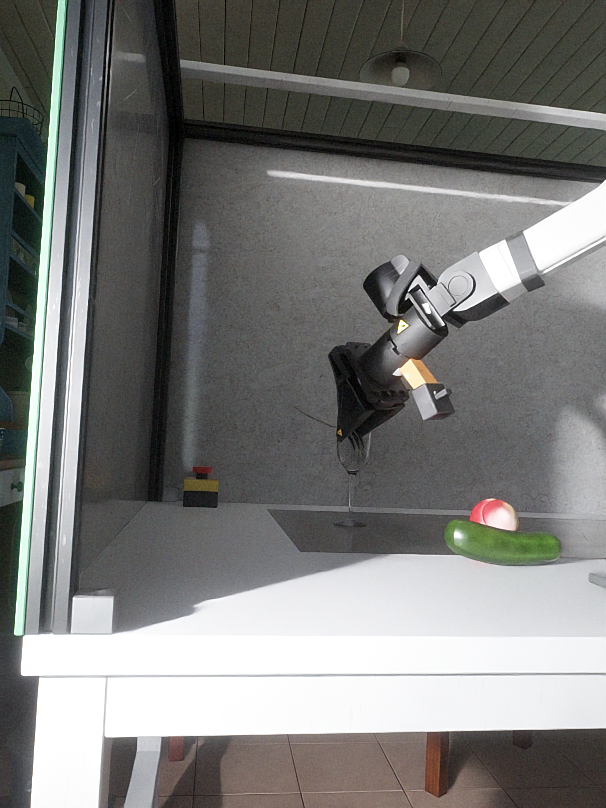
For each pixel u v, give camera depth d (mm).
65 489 457
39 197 3326
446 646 491
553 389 1541
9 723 1902
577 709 515
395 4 2442
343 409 888
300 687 484
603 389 1559
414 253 1506
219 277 1438
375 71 2189
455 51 2715
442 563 802
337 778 1678
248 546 860
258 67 2900
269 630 488
